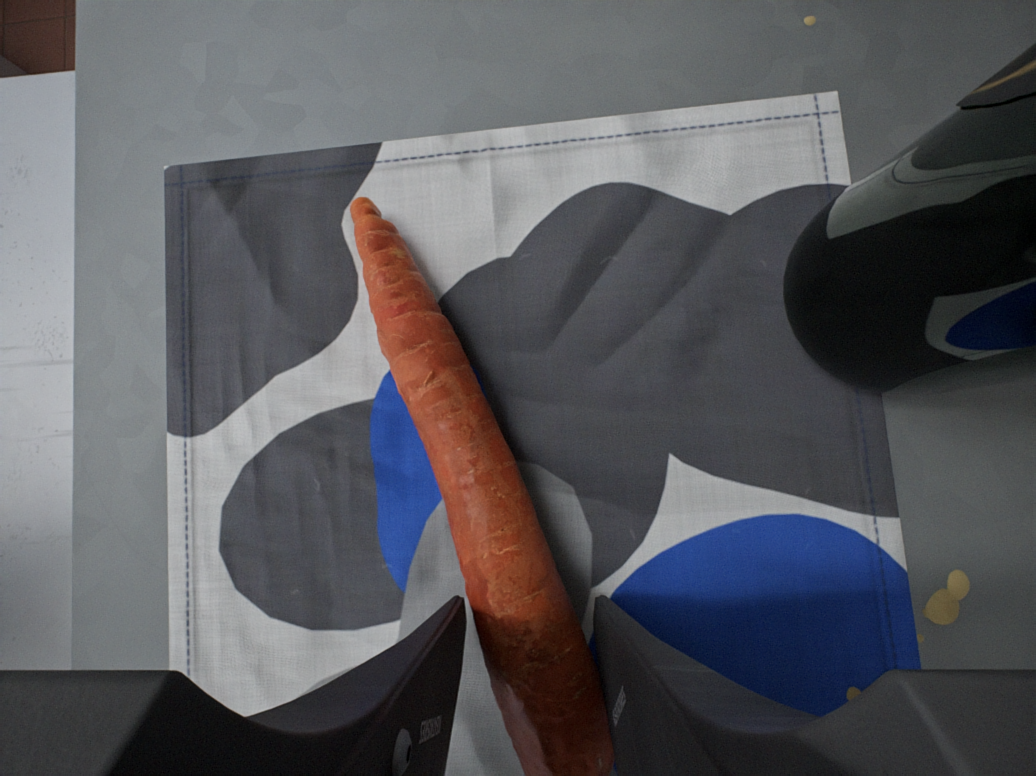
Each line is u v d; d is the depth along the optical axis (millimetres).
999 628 137
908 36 154
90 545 156
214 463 155
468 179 158
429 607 147
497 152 158
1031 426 141
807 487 143
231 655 149
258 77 166
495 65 161
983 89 87
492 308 153
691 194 153
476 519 126
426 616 146
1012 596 138
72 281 222
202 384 157
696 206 152
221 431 155
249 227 161
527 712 116
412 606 147
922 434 143
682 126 155
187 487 154
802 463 144
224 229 161
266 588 150
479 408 135
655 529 145
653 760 81
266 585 150
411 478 150
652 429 147
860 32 155
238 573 151
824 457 143
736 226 151
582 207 154
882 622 139
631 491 146
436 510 149
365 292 156
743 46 157
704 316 149
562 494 147
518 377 151
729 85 156
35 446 216
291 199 161
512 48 162
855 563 140
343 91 164
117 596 154
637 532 145
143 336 161
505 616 120
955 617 138
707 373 148
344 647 147
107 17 172
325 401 154
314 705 68
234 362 157
